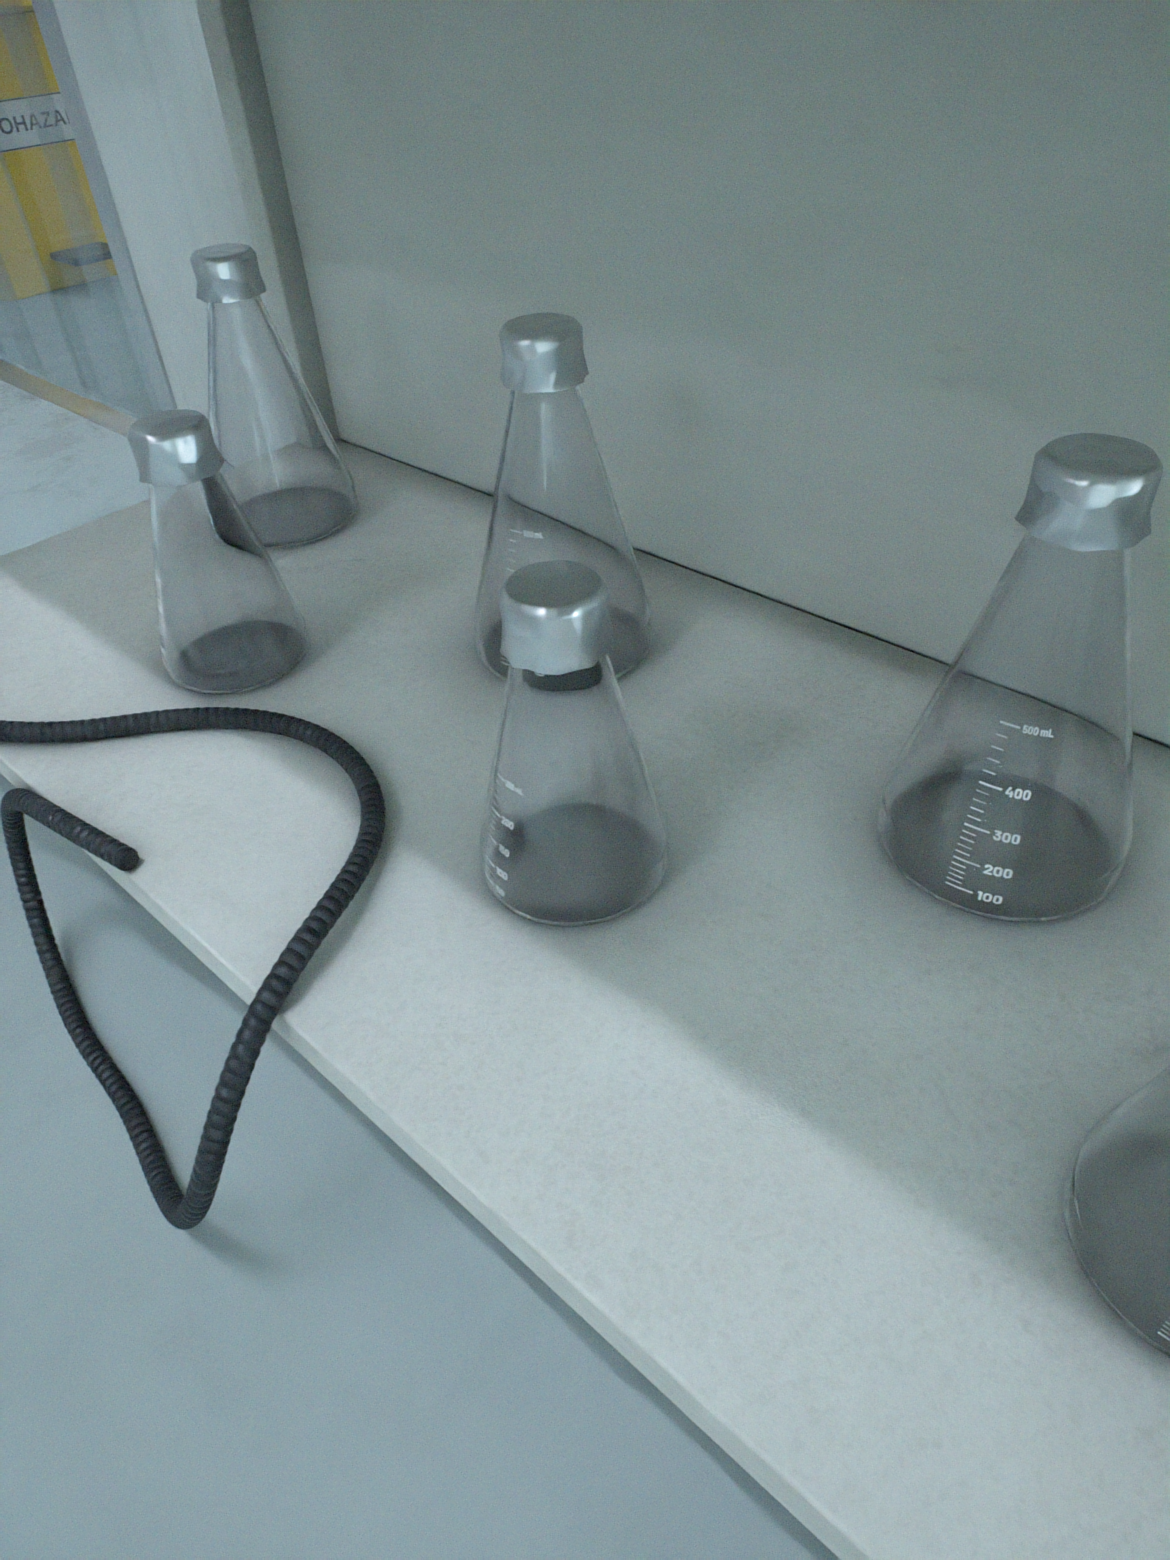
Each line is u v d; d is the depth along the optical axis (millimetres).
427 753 537
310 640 629
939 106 438
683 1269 326
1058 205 426
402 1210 493
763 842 473
